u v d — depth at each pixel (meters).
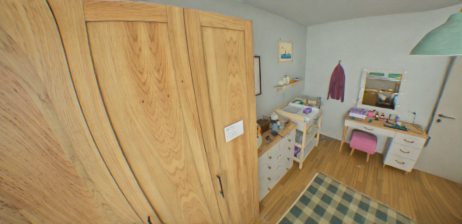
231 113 0.791
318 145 2.515
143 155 0.486
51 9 0.245
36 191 0.269
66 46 0.275
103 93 0.372
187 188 0.650
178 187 0.613
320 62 2.582
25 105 0.242
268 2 1.420
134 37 0.412
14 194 0.253
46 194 0.279
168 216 0.586
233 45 0.720
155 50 0.468
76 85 0.308
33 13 0.229
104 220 0.379
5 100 0.228
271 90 2.054
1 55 0.220
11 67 0.226
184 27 0.520
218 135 0.747
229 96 0.759
